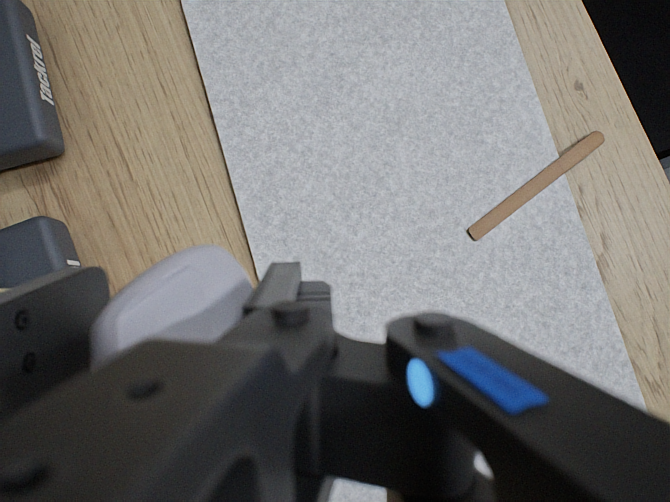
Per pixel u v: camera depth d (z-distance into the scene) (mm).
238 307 90
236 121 282
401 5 296
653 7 454
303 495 54
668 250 293
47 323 81
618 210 294
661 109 547
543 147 291
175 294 86
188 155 283
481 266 281
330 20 293
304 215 278
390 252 278
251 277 277
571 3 308
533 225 285
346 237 278
